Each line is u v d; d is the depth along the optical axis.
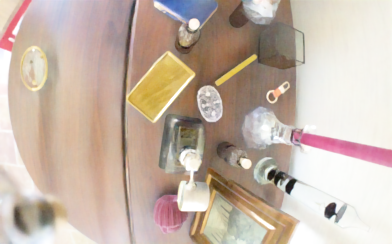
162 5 0.297
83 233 0.310
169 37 0.322
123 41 0.303
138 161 0.328
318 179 0.347
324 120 0.345
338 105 0.305
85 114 0.299
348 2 0.237
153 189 0.338
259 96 0.373
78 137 0.299
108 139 0.312
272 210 0.200
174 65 0.325
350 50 0.261
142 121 0.324
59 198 0.295
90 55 0.292
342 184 0.277
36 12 0.252
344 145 0.165
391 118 0.183
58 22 0.268
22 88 0.262
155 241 0.348
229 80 0.355
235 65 0.355
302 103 0.420
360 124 0.249
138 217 0.336
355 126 0.261
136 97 0.315
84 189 0.307
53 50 0.273
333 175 0.305
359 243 0.198
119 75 0.308
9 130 0.816
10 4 0.252
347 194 0.260
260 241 0.209
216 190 0.316
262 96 0.375
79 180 0.304
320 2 0.314
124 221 0.330
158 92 0.323
